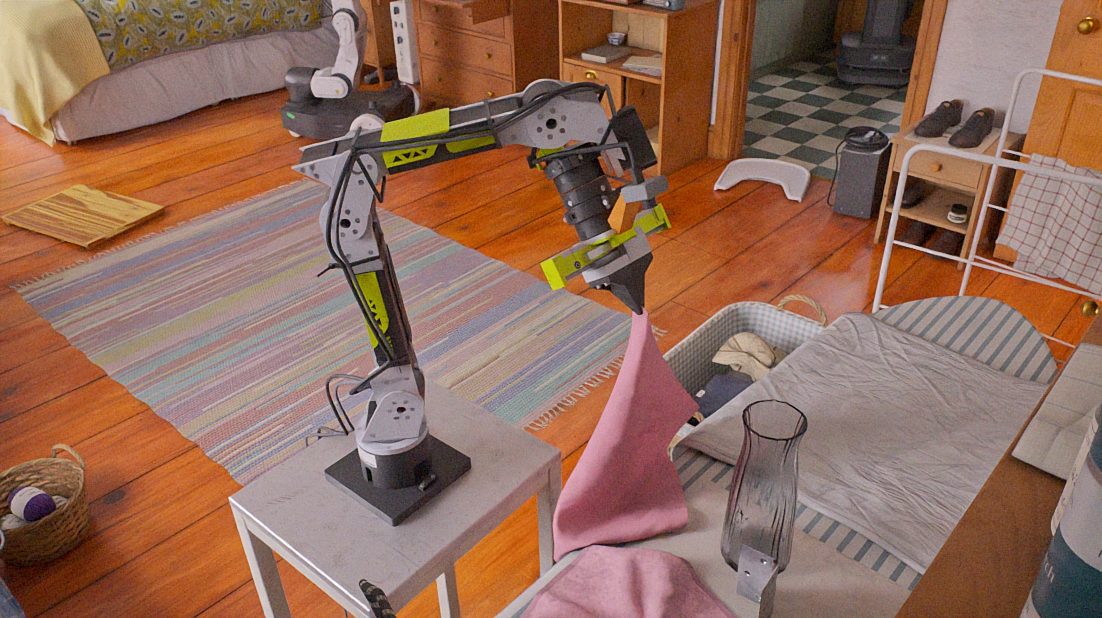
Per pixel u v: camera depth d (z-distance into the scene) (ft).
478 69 14.916
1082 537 1.385
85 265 11.233
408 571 3.280
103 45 14.682
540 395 8.653
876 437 3.791
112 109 15.376
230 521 7.249
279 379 8.965
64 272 11.078
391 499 3.548
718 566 3.189
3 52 13.957
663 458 3.747
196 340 9.635
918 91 11.313
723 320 6.039
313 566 3.314
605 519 3.411
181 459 7.939
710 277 10.674
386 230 11.942
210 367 9.176
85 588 6.649
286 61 17.544
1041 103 9.826
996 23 10.388
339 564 3.315
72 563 6.871
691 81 13.016
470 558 6.859
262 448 8.026
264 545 3.782
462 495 3.629
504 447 3.888
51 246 11.769
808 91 16.986
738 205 12.472
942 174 10.374
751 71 17.428
